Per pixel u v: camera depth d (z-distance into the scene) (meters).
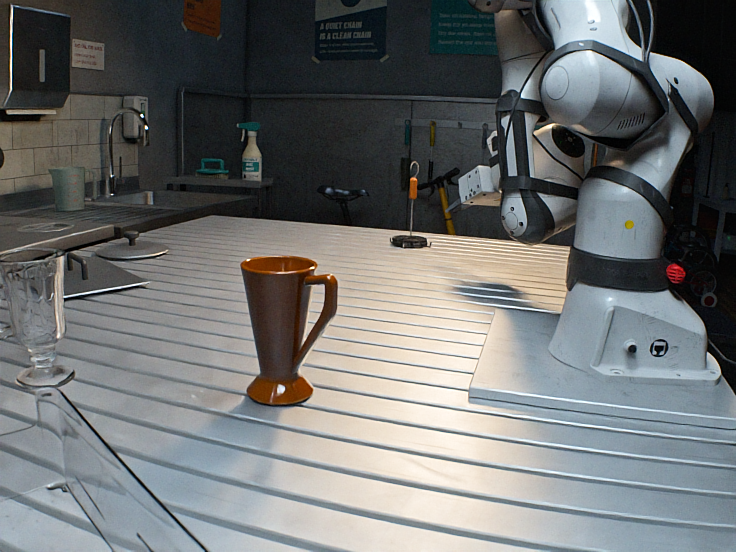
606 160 0.718
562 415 0.605
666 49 6.333
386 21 3.103
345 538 0.407
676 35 6.259
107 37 2.221
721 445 0.536
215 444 0.536
